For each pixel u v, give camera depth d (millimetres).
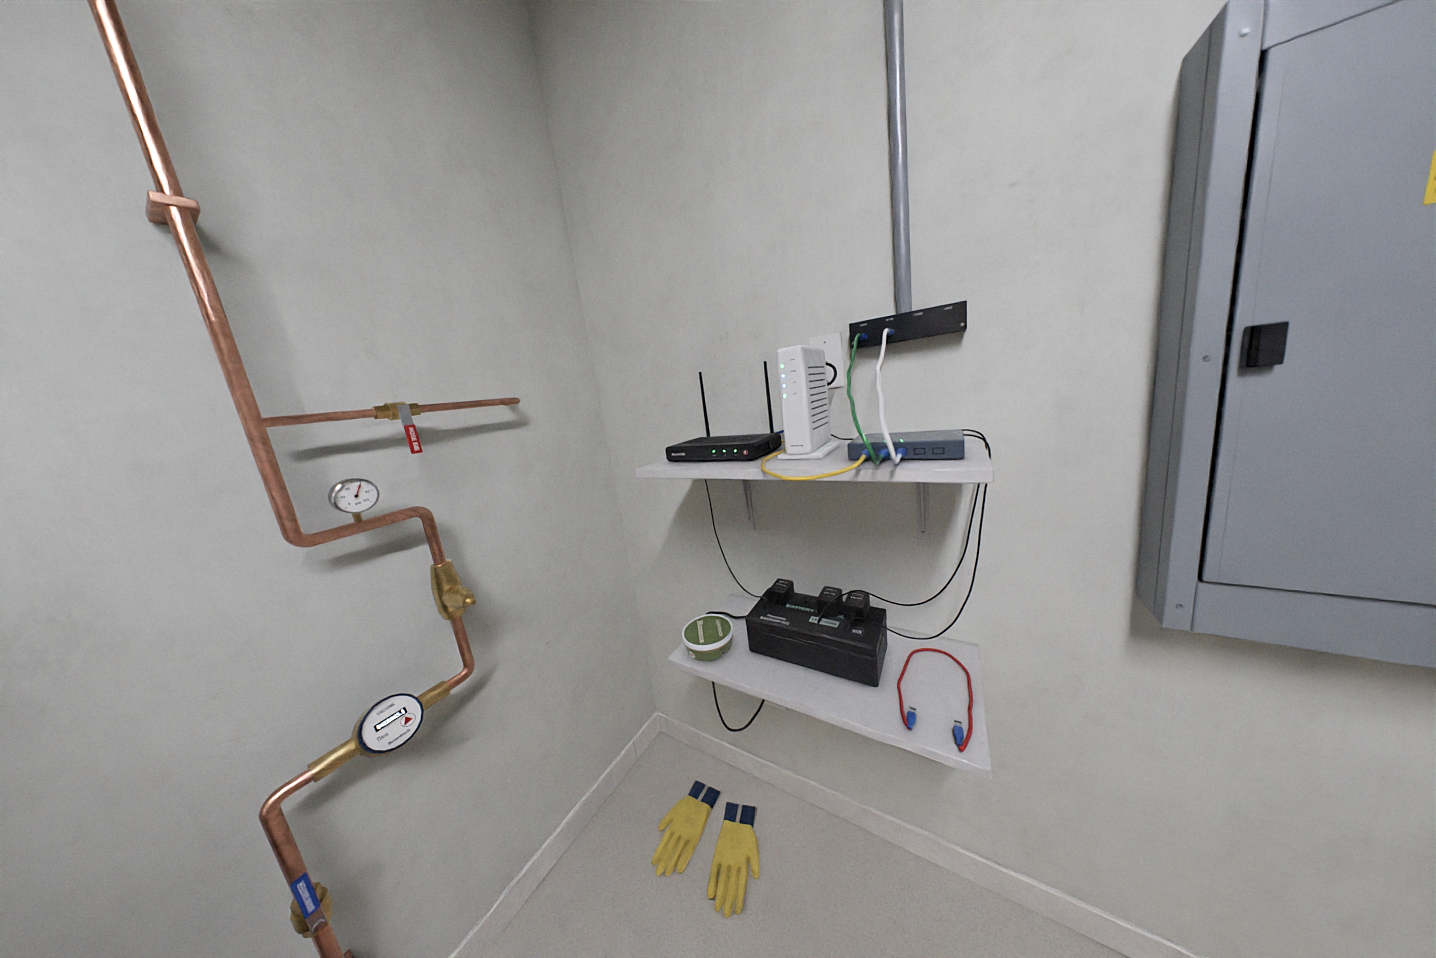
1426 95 373
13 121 462
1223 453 494
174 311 556
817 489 910
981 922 851
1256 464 482
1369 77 386
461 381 882
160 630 544
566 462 1121
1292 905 638
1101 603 679
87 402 500
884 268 736
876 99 683
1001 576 751
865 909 895
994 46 593
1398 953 587
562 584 1105
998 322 665
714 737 1300
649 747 1386
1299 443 460
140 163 534
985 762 563
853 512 877
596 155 1022
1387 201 396
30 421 468
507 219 978
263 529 626
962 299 684
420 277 816
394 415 709
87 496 499
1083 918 805
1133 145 543
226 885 591
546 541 1063
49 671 477
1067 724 749
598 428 1224
